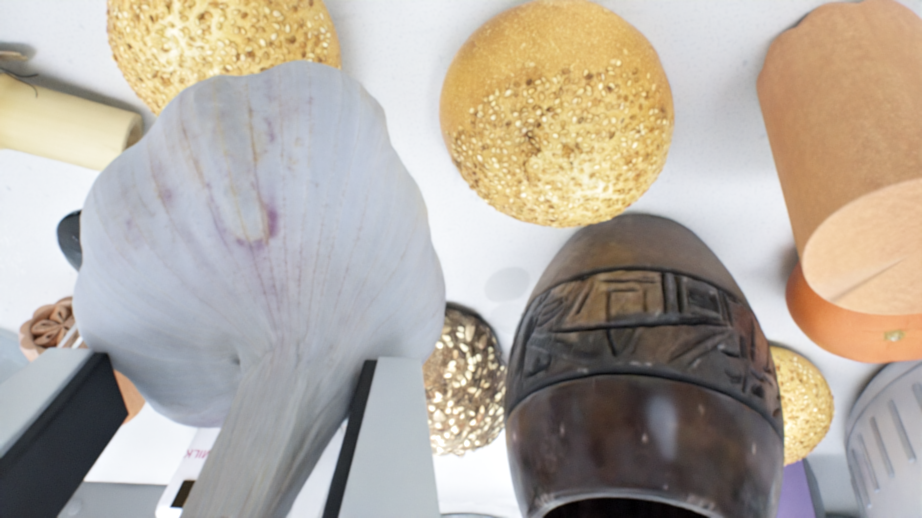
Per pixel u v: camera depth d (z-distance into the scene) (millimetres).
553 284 215
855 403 295
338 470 69
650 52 180
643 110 179
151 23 179
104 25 223
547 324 201
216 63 182
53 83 246
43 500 75
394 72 215
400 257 89
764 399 181
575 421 175
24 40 234
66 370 82
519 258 267
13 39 235
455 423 303
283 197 79
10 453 71
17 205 302
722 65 193
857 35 161
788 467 316
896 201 127
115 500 539
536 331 203
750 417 174
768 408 181
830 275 143
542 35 174
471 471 417
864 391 275
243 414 74
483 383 296
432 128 228
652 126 183
